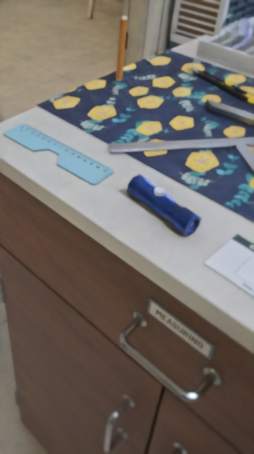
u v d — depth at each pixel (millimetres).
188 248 412
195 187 483
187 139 560
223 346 400
